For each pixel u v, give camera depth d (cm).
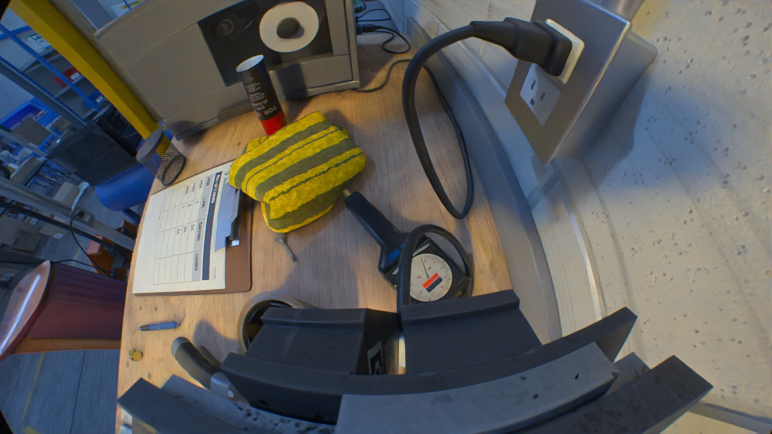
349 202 27.8
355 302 24.9
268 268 26.4
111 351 68.1
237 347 21.5
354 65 35.0
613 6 5.1
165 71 22.0
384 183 31.6
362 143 34.8
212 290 24.3
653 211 7.8
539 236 21.7
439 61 37.3
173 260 25.7
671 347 5.5
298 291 25.3
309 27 30.9
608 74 6.9
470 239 28.0
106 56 33.2
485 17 21.4
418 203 30.2
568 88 9.5
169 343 19.9
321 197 27.7
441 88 40.0
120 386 14.4
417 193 30.9
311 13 28.3
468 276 24.9
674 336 5.5
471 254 27.2
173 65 22.0
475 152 31.6
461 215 24.3
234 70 41.6
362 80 43.0
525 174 23.7
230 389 15.8
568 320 16.8
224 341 21.6
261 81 26.2
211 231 28.1
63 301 22.6
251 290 25.0
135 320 20.3
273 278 25.8
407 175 32.1
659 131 6.4
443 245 27.7
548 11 8.0
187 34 18.8
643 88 6.6
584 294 14.9
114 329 38.5
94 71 31.2
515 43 8.5
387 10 92.4
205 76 27.2
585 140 12.1
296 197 25.8
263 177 25.9
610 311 11.3
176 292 23.5
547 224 20.8
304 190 26.4
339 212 29.7
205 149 36.4
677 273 5.9
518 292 23.6
